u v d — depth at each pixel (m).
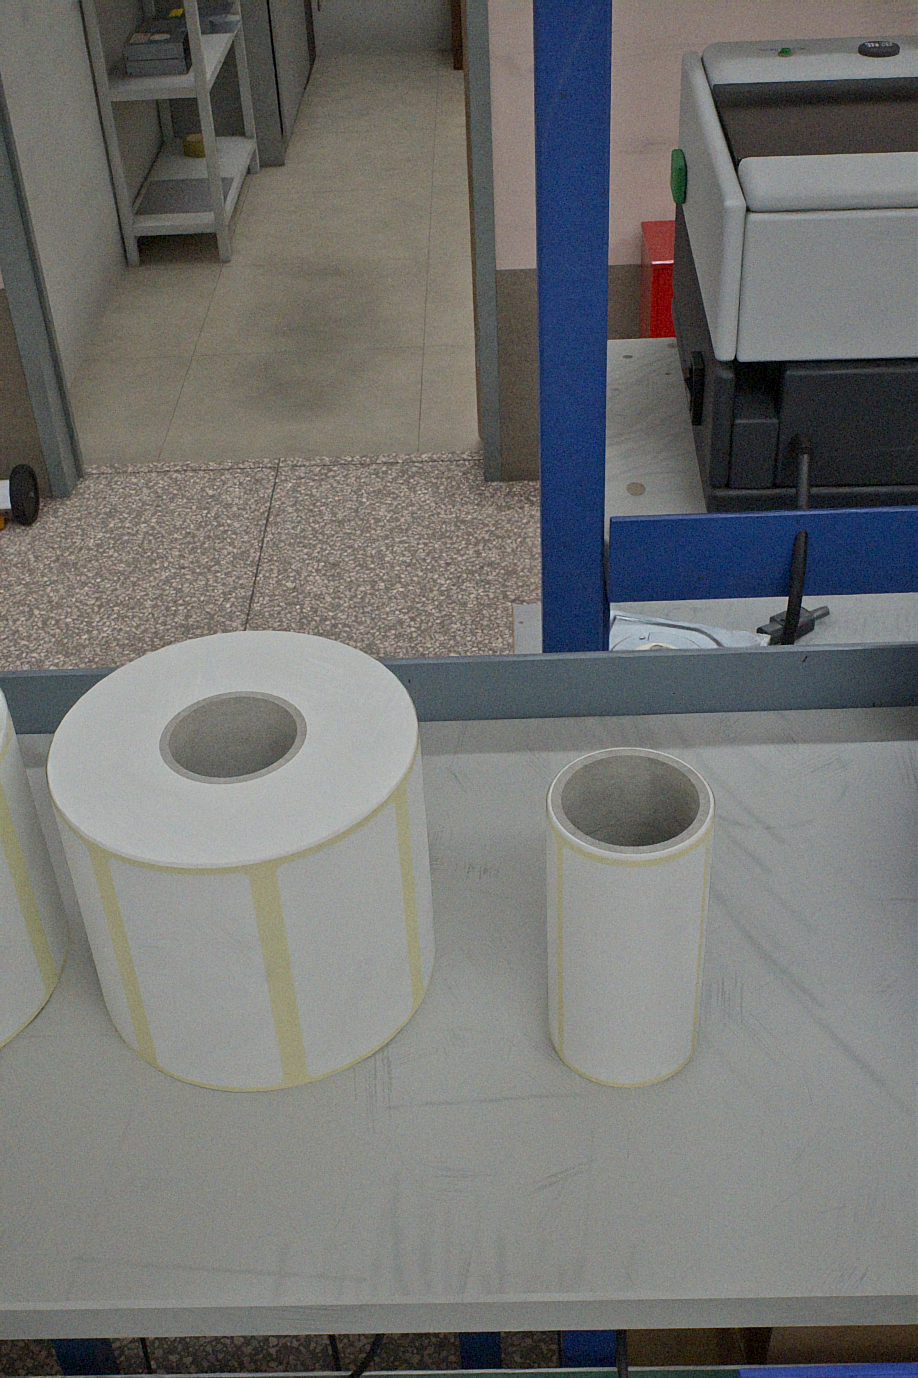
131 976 0.473
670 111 2.899
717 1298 0.427
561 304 0.665
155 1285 0.437
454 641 2.895
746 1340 1.323
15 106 3.489
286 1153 0.471
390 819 0.456
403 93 5.752
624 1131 0.471
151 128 4.899
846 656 0.618
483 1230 0.446
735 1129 0.470
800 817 0.581
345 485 3.392
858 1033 0.497
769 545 0.730
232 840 0.438
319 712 0.484
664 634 1.520
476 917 0.547
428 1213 0.451
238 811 0.448
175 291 4.324
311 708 0.486
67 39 3.943
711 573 0.740
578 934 0.451
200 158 4.879
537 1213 0.450
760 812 0.584
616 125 2.915
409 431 3.581
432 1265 0.438
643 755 0.459
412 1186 0.459
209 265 4.469
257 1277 0.437
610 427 0.859
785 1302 0.428
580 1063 0.484
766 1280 0.429
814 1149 0.463
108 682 0.502
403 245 4.521
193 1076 0.490
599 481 0.717
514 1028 0.506
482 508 3.283
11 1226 0.455
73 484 3.432
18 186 3.078
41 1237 0.451
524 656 0.621
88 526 3.303
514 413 3.273
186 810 0.449
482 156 2.947
